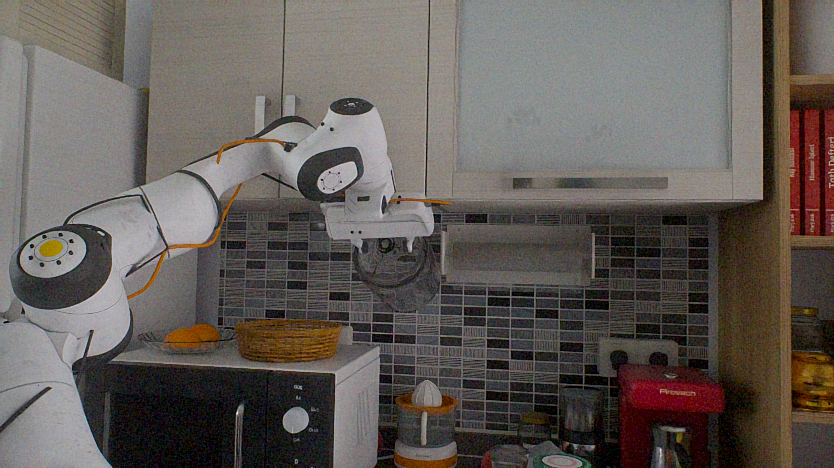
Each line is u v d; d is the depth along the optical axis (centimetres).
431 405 133.1
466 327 146.6
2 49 97.6
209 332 125.4
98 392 107.9
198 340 119.0
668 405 112.7
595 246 142.1
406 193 110.3
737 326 123.9
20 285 67.1
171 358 113.1
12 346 66.9
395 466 135.1
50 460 60.4
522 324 144.3
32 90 103.4
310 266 154.4
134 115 129.9
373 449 129.6
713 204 114.2
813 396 103.7
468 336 146.4
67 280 67.8
